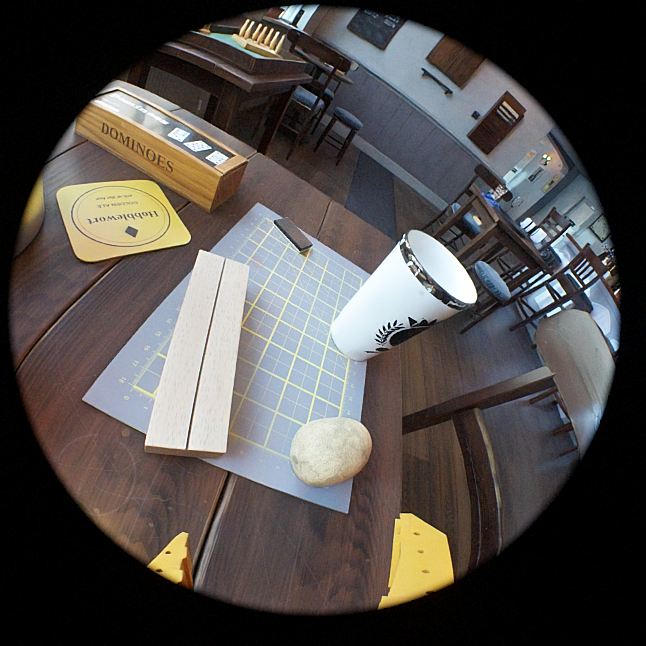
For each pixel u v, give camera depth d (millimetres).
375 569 155
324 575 140
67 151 219
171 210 243
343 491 175
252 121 2423
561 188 5239
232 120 897
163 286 198
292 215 347
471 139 3301
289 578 131
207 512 134
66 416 123
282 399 193
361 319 216
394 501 191
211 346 162
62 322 147
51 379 128
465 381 1713
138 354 160
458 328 2087
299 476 151
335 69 1759
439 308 175
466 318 2278
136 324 172
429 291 169
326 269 312
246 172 352
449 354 1796
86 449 121
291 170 2184
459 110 3155
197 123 368
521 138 3167
